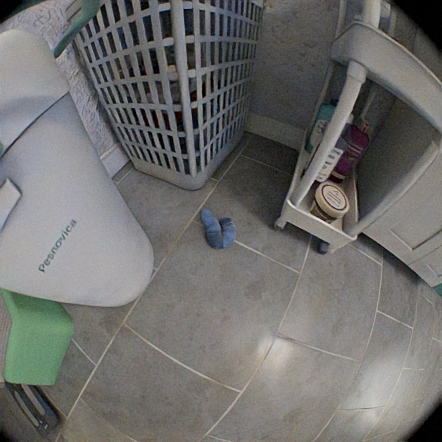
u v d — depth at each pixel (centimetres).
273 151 56.6
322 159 19.1
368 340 24.5
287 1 12.1
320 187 30.1
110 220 19.3
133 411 20.3
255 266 37.2
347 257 36.5
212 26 27.6
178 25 10.8
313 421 16.0
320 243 39.0
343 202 28.3
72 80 22.3
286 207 31.2
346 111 11.9
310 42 22.0
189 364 27.4
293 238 40.1
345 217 32.8
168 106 24.4
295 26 19.5
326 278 34.5
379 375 17.3
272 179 49.6
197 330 31.1
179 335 30.5
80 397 19.5
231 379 25.5
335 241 29.1
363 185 37.8
